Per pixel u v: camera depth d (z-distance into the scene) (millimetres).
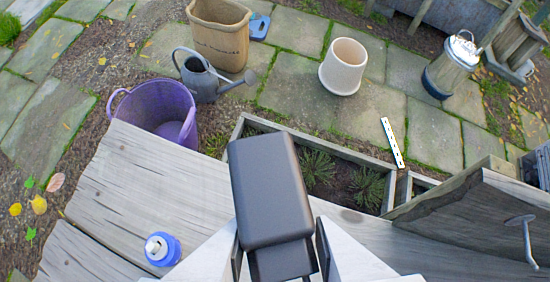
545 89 1926
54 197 1013
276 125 1038
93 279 264
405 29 1912
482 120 1559
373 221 349
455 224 262
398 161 1305
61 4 1701
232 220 124
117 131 369
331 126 1386
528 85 1887
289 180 117
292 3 1875
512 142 1509
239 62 1396
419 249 331
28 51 1431
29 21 1585
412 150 1371
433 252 330
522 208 182
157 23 1639
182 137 906
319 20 1804
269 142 126
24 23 1557
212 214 331
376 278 78
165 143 370
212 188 346
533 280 310
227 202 340
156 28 1614
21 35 1509
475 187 187
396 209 369
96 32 1565
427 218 275
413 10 1802
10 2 1718
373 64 1653
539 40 1465
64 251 272
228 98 1397
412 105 1528
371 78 1589
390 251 328
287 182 116
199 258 91
